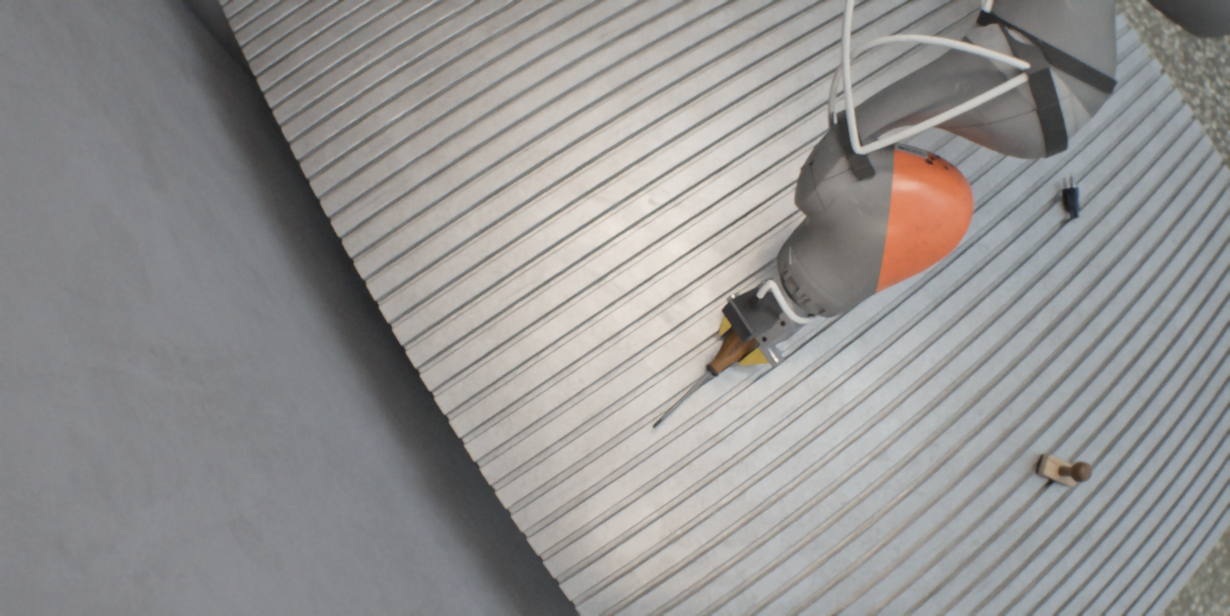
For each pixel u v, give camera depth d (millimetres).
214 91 996
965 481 787
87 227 413
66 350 322
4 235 305
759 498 780
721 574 763
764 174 867
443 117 869
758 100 873
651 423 794
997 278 838
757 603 756
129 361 387
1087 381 826
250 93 1283
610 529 770
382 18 886
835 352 826
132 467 329
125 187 510
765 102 873
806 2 906
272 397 593
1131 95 904
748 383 817
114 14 670
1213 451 807
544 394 797
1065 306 833
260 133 1180
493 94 866
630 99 869
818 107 884
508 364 802
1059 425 802
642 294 822
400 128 855
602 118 863
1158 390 820
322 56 874
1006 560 768
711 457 788
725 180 851
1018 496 784
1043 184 867
